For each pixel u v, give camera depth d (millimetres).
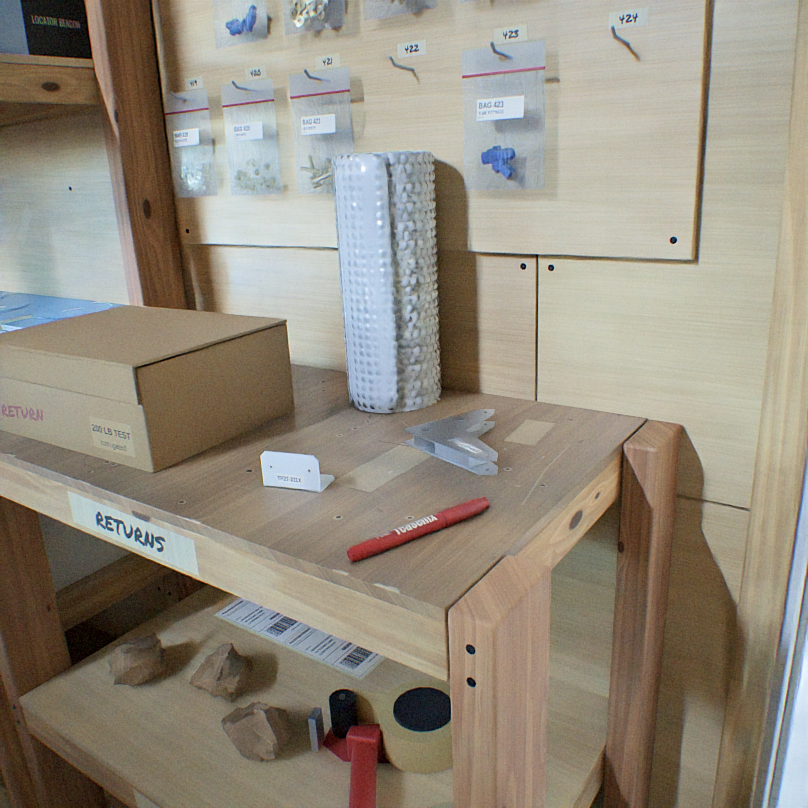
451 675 513
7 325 1144
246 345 832
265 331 855
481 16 803
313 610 581
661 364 814
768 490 772
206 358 784
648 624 821
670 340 800
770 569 794
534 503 643
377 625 543
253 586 618
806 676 1712
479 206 871
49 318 1180
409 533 583
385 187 806
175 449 765
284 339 884
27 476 804
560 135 791
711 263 753
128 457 762
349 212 829
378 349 862
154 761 901
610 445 763
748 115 695
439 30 836
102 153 1267
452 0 816
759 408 766
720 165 722
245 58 1008
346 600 555
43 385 813
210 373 792
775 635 811
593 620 960
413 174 816
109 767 904
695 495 833
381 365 868
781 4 653
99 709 995
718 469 810
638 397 840
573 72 764
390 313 846
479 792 530
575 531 691
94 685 1043
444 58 842
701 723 910
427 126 880
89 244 1363
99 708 996
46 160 1369
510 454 752
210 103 1069
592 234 803
